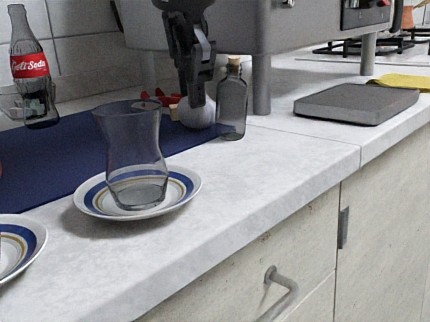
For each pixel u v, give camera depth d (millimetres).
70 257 298
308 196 410
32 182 427
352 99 601
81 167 458
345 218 541
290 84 835
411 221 764
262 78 608
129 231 327
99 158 482
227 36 603
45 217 359
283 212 382
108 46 869
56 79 796
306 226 469
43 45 772
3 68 730
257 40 569
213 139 533
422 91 700
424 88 694
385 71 902
